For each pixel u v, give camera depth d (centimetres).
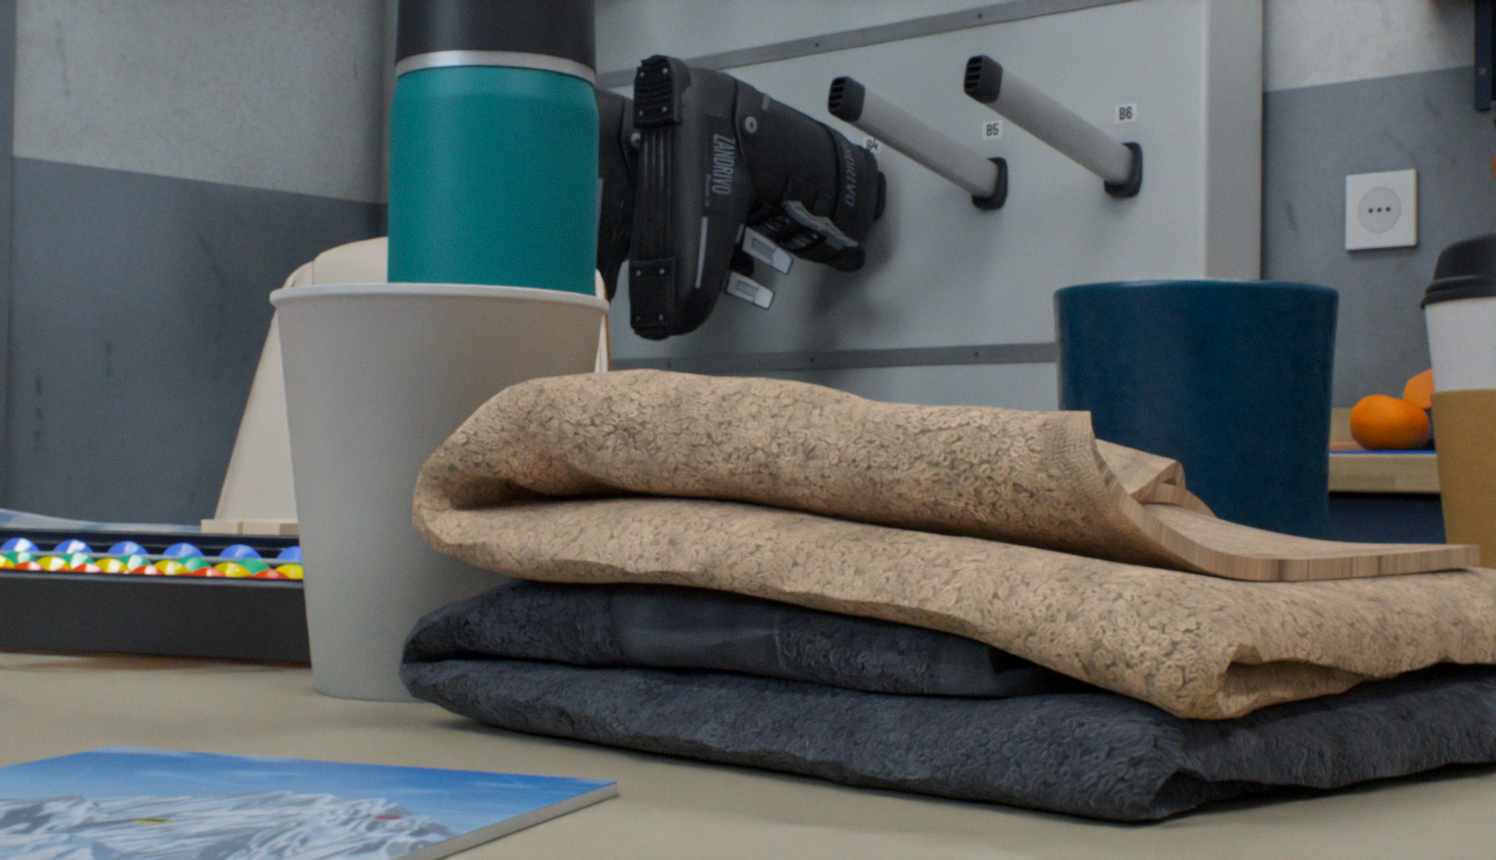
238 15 343.8
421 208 70.1
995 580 33.7
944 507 35.8
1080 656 32.4
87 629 57.0
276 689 49.8
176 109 335.2
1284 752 34.0
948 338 260.1
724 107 242.4
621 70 302.2
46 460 318.3
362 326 46.8
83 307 323.0
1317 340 56.7
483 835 29.4
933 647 34.9
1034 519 35.0
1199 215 236.4
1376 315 237.1
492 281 69.4
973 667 34.3
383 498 47.0
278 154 349.2
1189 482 55.7
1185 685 31.5
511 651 41.7
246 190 344.5
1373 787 36.4
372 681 47.4
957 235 259.7
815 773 35.8
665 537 37.8
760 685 37.8
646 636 38.8
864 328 269.4
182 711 44.9
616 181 255.6
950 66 261.3
